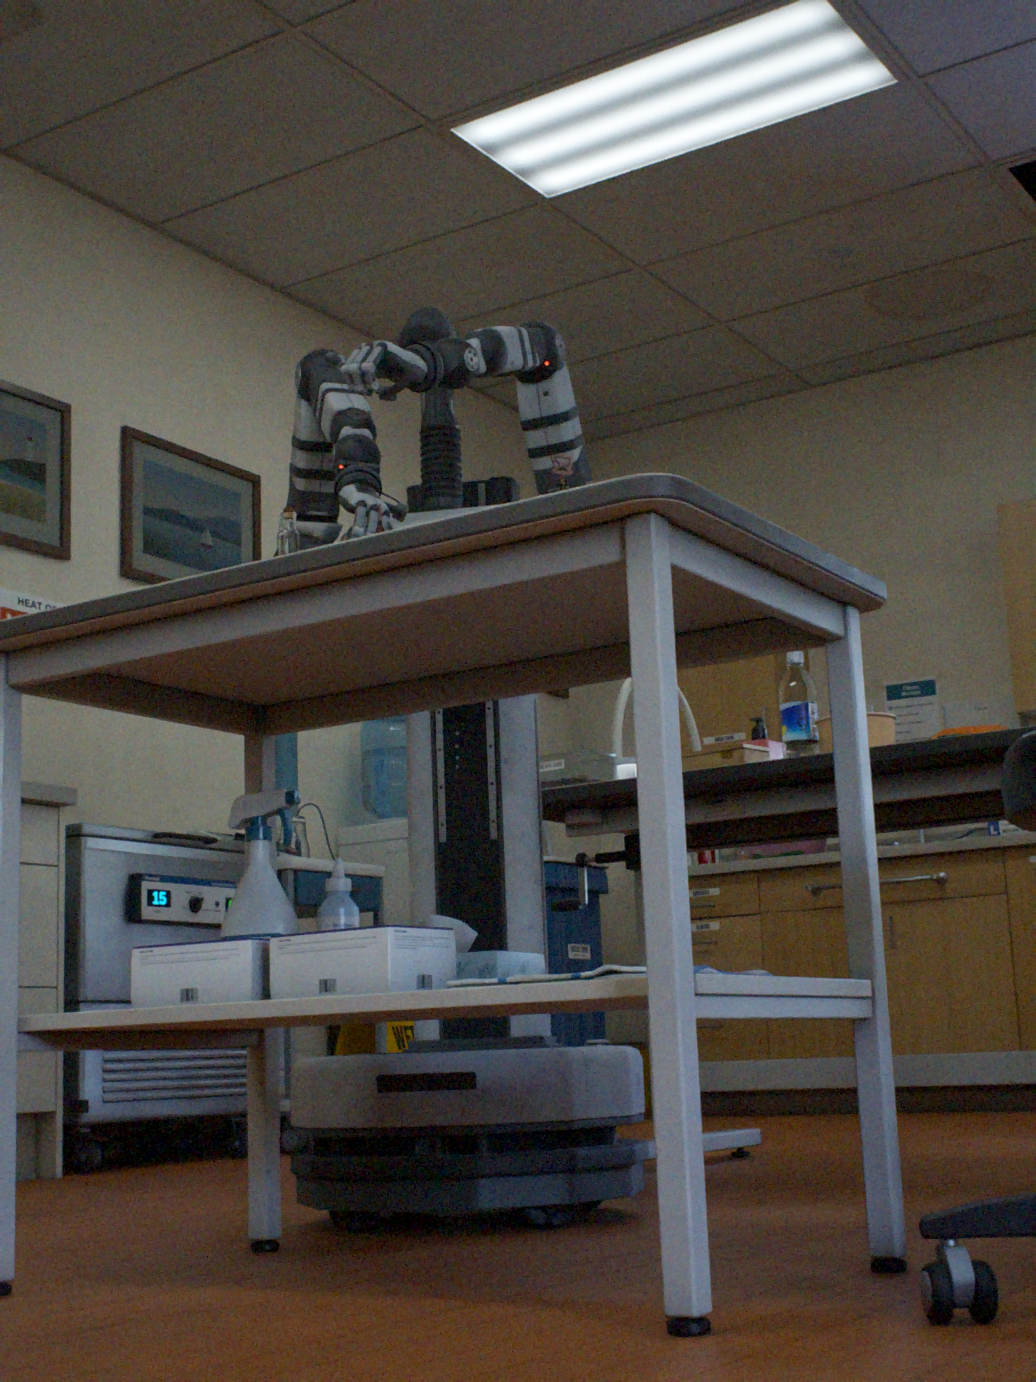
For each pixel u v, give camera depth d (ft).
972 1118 18.281
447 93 16.546
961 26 15.768
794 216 19.252
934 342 22.873
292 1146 16.048
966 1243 7.016
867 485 23.627
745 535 5.722
